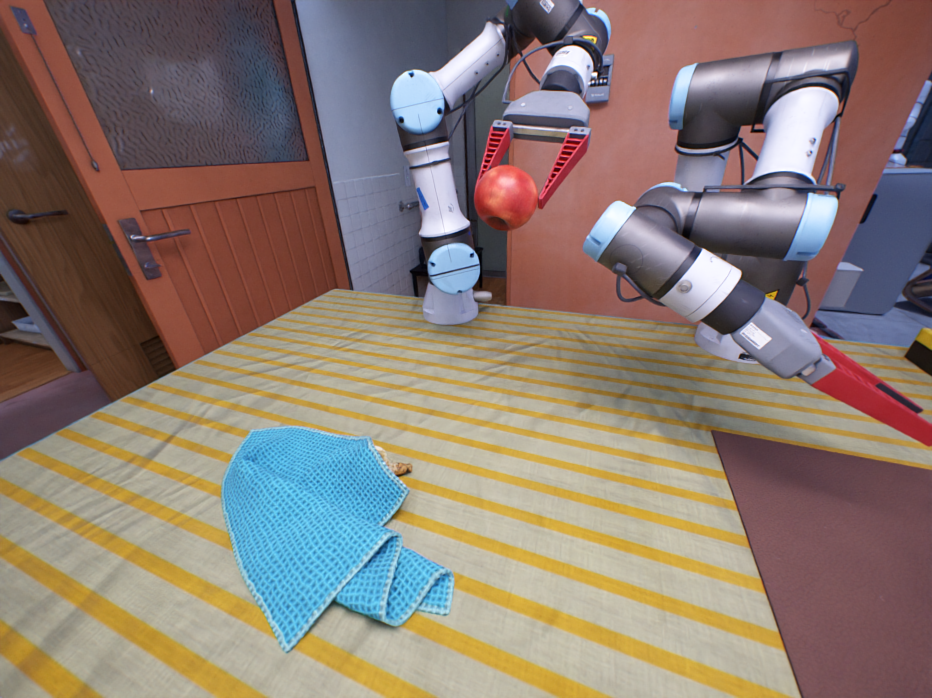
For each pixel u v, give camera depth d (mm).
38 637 284
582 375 577
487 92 2768
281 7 1278
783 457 409
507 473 408
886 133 979
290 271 1487
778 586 291
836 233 1112
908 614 271
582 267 1417
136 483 418
